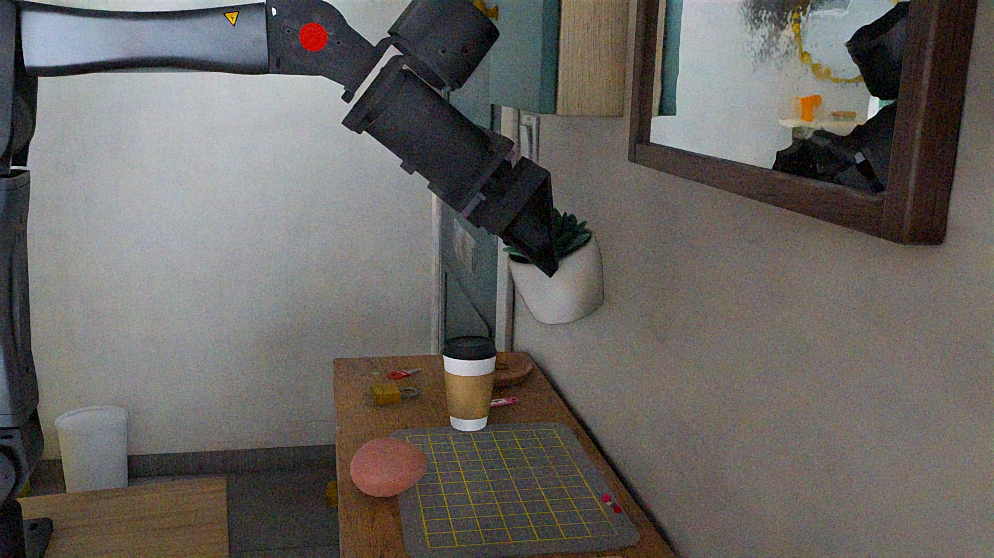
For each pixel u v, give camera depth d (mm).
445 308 2399
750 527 693
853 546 557
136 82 2434
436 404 1152
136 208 2509
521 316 1488
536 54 955
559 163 1231
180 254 2561
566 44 937
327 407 2751
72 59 630
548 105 950
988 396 441
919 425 493
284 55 669
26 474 687
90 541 801
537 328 1377
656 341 883
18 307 668
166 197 2517
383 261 2680
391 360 1321
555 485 929
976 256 447
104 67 639
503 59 1128
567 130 1188
